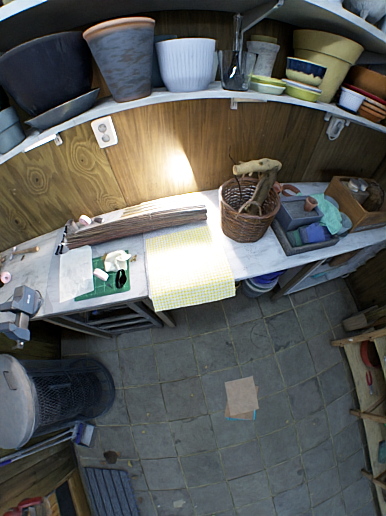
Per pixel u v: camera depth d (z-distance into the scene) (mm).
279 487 816
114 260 801
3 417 421
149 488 864
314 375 1308
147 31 186
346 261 1230
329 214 813
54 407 692
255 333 1533
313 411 1147
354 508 538
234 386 1324
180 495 837
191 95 350
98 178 775
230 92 353
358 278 1511
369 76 279
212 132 707
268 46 305
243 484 874
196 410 1241
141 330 1575
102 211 968
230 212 700
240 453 1034
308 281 1548
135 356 1463
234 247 833
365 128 670
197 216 844
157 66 353
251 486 856
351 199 771
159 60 273
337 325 1502
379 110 347
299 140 784
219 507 762
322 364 1344
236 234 794
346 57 236
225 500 798
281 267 780
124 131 611
